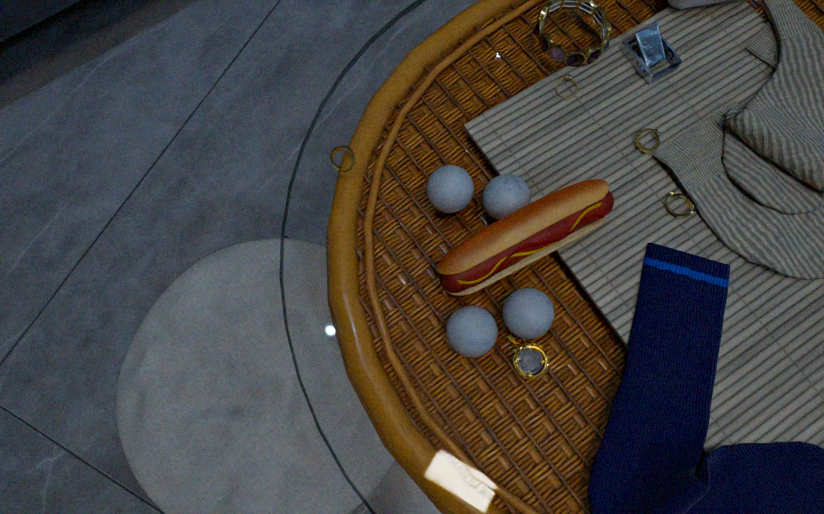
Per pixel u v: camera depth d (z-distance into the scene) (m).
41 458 0.853
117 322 0.915
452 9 1.100
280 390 0.591
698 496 0.337
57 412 0.873
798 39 0.457
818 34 0.455
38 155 1.003
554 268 0.434
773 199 0.419
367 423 0.585
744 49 0.471
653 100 0.456
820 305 0.407
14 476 0.845
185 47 1.071
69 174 0.992
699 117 0.452
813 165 0.410
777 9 0.468
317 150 1.008
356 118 1.028
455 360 0.414
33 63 1.059
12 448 0.857
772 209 0.421
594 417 0.405
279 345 0.604
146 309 0.921
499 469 0.394
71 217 0.968
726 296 0.405
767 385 0.390
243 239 0.958
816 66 0.451
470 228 0.442
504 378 0.413
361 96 1.042
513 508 0.386
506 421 0.401
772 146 0.417
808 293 0.409
